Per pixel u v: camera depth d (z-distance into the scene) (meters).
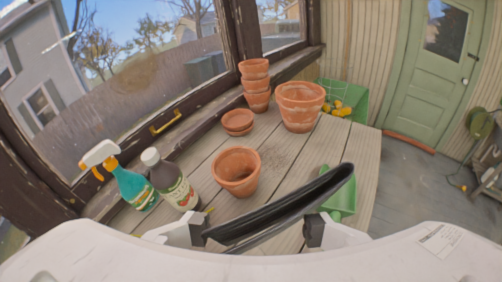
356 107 1.334
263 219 0.108
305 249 0.267
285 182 0.394
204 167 0.468
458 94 0.756
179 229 0.076
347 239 0.061
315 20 1.216
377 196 1.083
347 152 0.432
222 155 0.370
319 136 0.500
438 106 0.995
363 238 0.059
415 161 1.216
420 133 1.294
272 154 0.471
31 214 0.133
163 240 0.061
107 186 0.369
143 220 0.350
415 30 0.795
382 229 0.876
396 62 1.101
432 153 1.178
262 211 0.093
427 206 0.851
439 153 1.180
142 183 0.340
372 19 1.013
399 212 0.921
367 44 1.206
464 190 0.728
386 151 1.404
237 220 0.086
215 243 0.299
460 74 0.652
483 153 0.667
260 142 0.517
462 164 0.912
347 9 1.096
